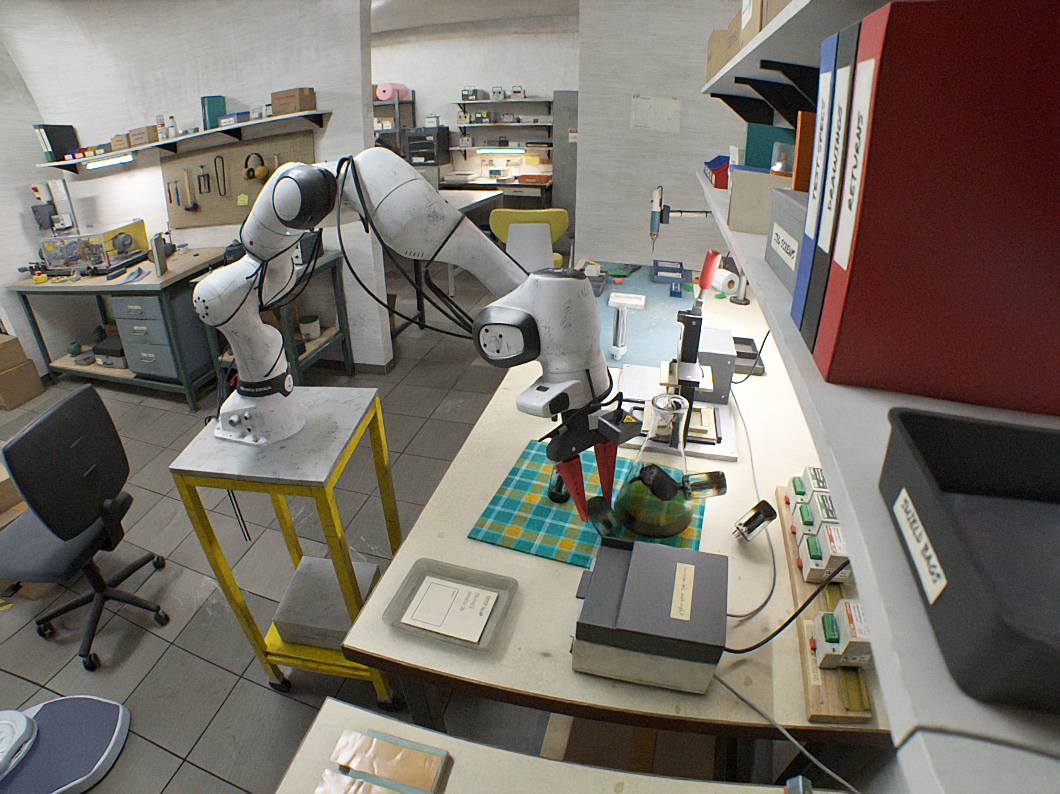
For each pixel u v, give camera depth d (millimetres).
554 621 715
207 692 1431
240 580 1876
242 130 2779
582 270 2096
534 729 1419
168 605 1723
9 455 1056
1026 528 224
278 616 1372
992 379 364
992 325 344
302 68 2524
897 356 382
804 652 624
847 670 586
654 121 2852
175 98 2749
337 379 3338
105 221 3358
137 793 1128
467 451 1070
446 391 3192
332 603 1429
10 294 3026
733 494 946
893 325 372
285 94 2428
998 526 228
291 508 2262
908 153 308
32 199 3066
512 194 5583
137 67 2691
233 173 2906
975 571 164
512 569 800
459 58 5482
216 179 2951
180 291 2783
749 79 1092
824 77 404
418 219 743
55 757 1152
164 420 2898
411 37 5448
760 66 771
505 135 5838
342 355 3390
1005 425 255
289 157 2783
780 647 654
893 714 177
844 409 372
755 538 844
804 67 746
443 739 594
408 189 741
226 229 3142
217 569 1186
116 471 1430
